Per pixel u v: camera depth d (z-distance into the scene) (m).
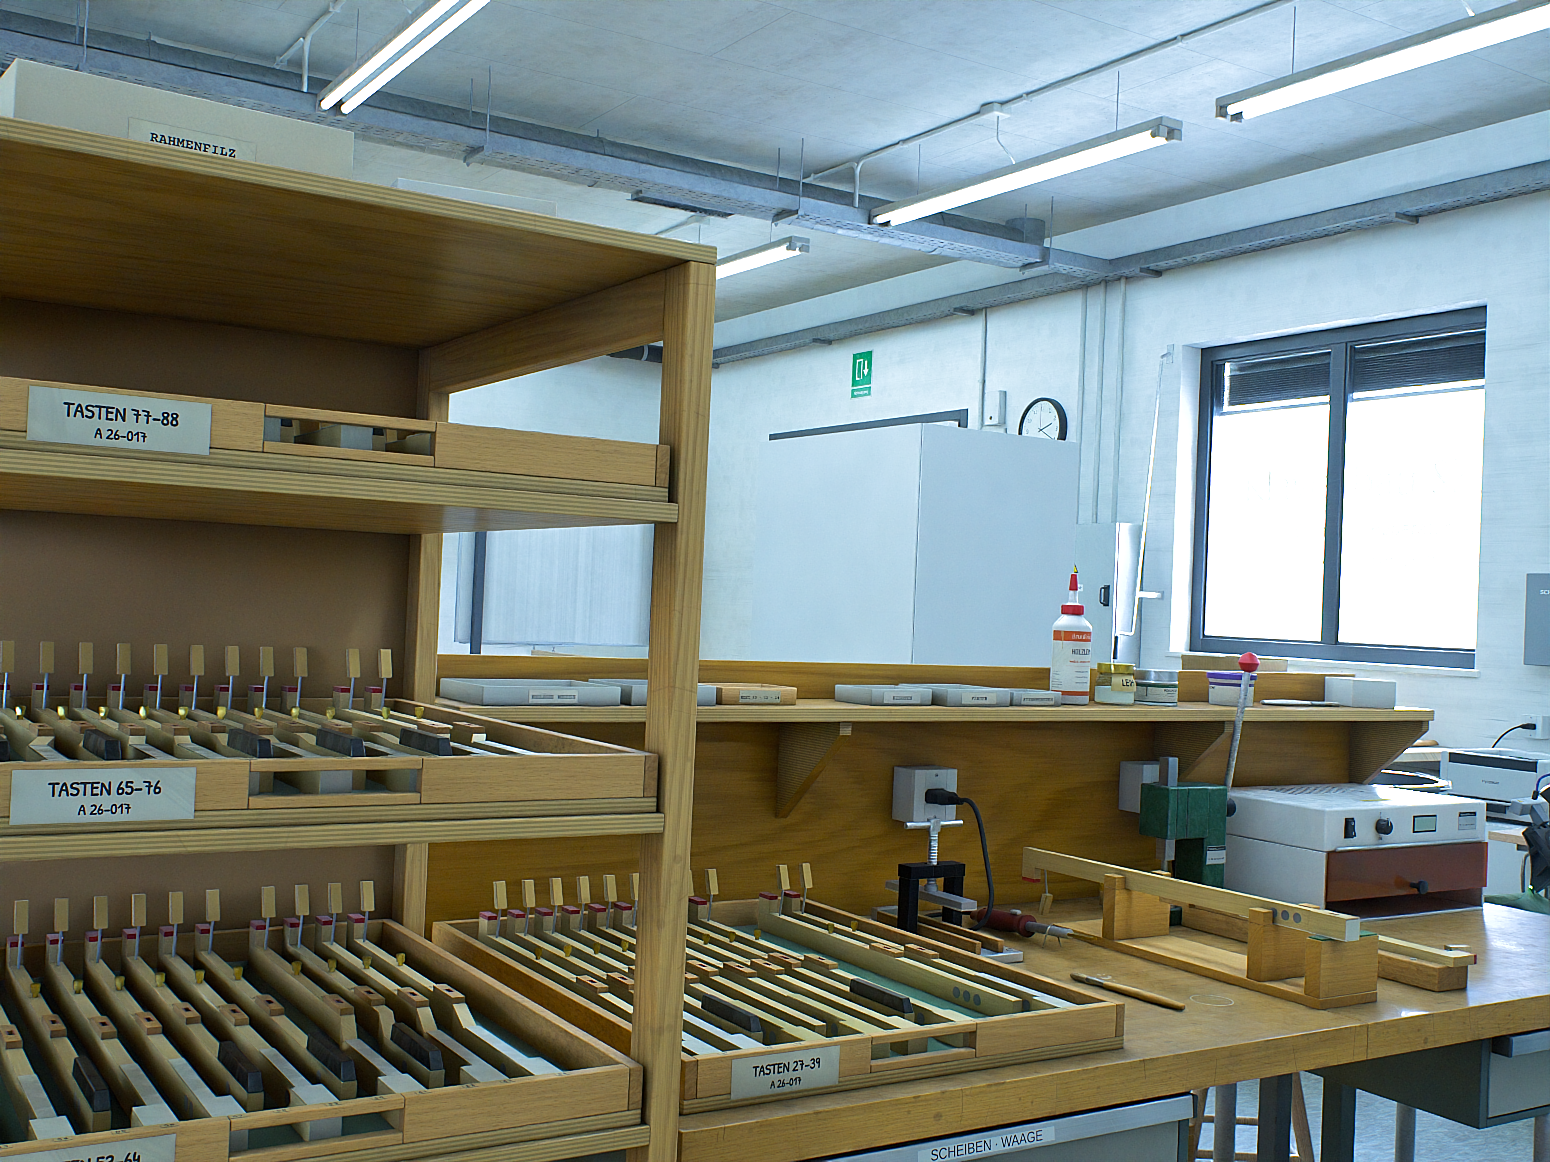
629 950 1.790
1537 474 5.256
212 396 1.637
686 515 1.233
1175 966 1.953
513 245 1.210
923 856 2.254
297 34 5.087
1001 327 7.623
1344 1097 2.681
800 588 4.943
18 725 1.324
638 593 5.703
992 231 6.890
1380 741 2.695
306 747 1.284
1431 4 4.444
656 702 1.245
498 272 1.314
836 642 4.766
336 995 1.397
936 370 8.039
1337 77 4.314
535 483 1.172
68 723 1.346
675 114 5.749
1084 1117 1.503
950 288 7.974
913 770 2.186
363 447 1.124
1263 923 1.843
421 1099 1.129
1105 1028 1.562
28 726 1.304
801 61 5.133
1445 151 5.609
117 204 1.133
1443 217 5.603
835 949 1.864
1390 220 5.750
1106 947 2.055
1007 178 5.470
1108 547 6.703
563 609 5.546
